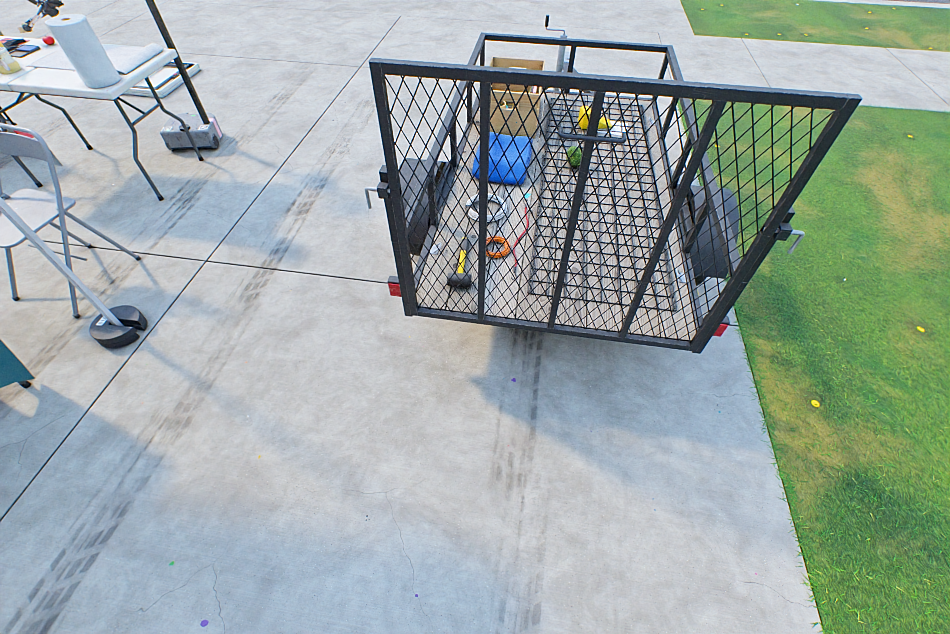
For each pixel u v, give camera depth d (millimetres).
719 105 1060
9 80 2464
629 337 1759
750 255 1370
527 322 1802
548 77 1071
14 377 1986
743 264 1400
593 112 1117
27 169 2984
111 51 2716
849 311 2426
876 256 2714
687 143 2208
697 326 1793
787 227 1284
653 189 2382
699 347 1774
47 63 2595
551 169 2512
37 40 2833
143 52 2645
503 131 2725
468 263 2018
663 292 1916
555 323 1802
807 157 1133
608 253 2062
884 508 1769
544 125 2831
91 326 2211
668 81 1049
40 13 2675
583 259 2027
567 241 1438
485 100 1136
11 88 2460
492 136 2534
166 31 2878
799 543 1683
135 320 2239
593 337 1784
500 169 2389
